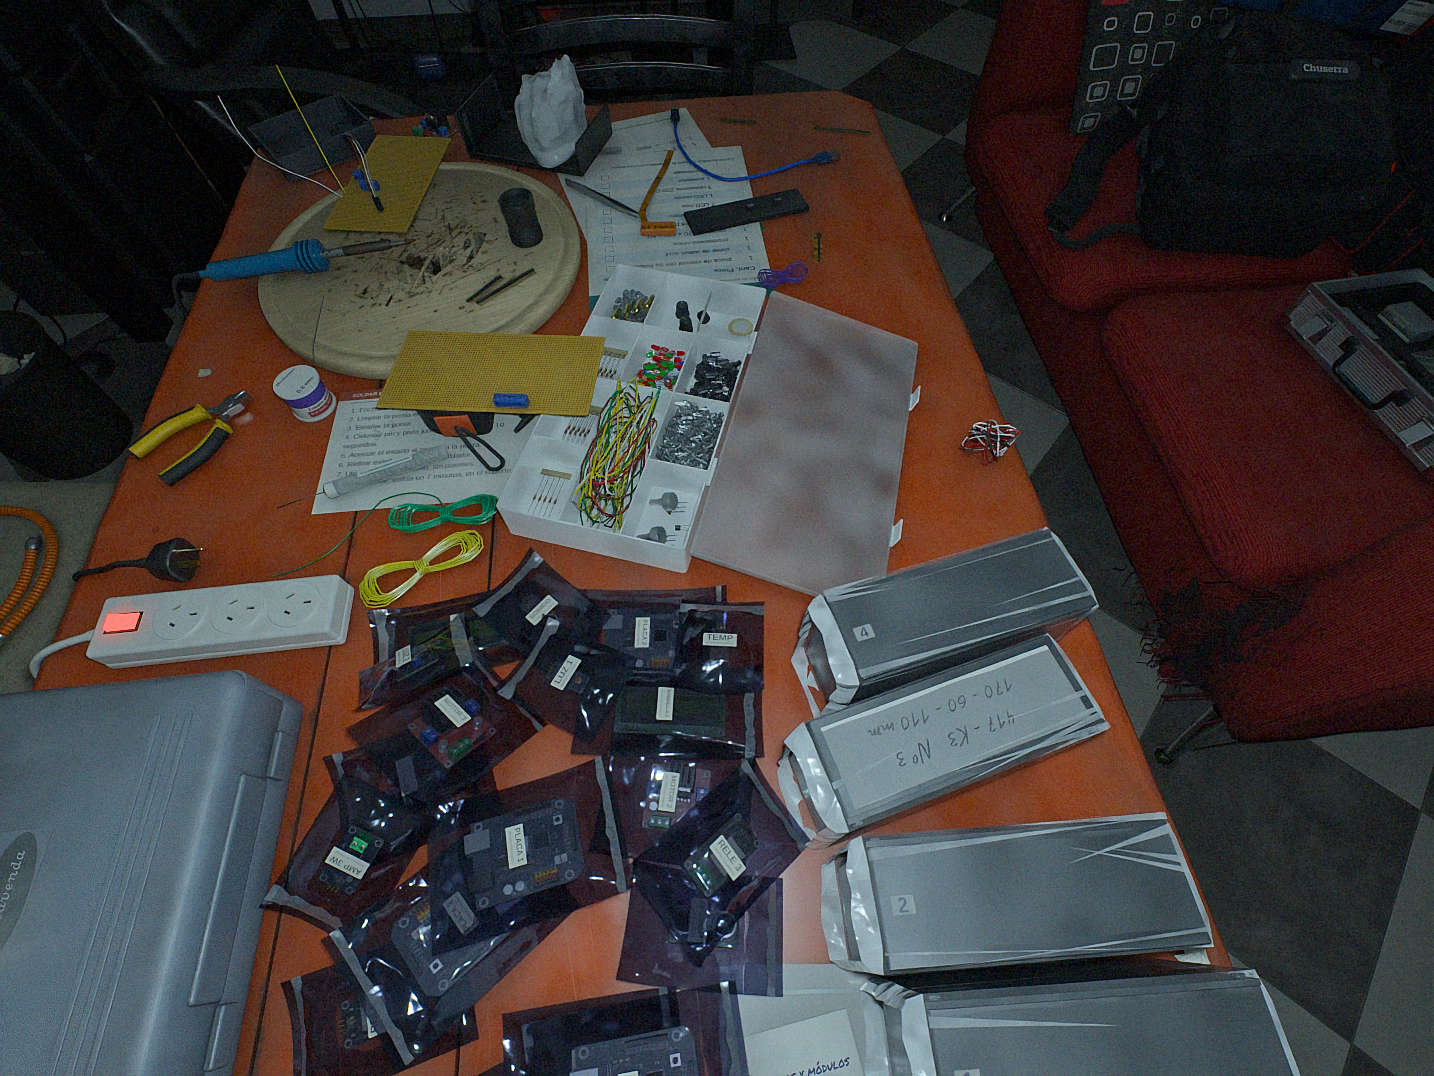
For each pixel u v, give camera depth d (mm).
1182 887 351
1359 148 1045
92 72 1543
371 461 633
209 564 578
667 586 566
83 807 399
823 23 2620
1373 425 1044
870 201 833
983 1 2714
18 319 1403
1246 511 996
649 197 830
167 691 435
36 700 432
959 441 643
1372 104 1050
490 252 756
